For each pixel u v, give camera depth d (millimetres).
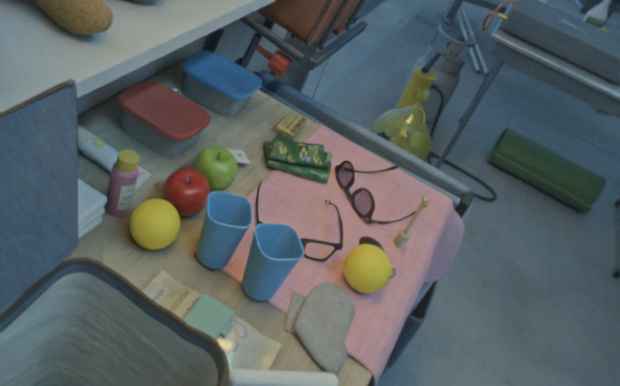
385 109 3081
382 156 1482
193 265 861
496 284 2250
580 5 3479
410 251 1016
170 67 1269
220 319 758
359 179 1141
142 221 823
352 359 811
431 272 1261
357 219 1045
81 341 572
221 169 954
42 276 480
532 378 1936
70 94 435
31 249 458
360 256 880
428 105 2889
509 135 2867
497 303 2169
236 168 981
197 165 965
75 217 497
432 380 1817
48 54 535
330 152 1185
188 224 923
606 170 3247
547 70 2301
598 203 2942
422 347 1908
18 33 548
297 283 888
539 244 2530
